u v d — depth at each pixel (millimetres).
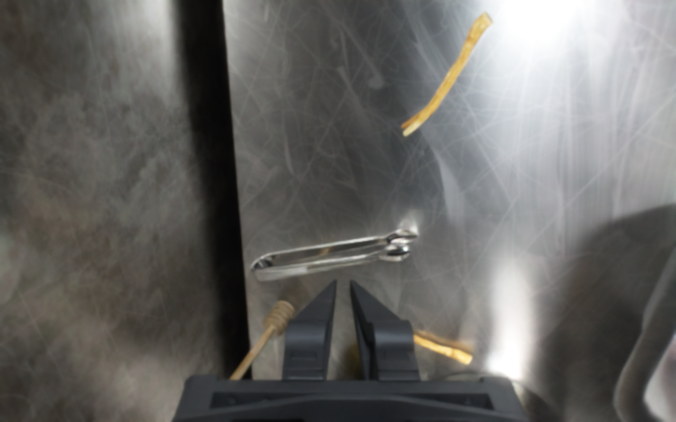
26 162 204
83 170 234
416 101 259
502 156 256
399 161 282
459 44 235
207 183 343
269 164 322
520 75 231
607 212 249
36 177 211
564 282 281
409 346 216
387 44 249
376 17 244
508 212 272
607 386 308
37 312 230
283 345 425
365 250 329
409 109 263
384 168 289
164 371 353
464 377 346
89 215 245
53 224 226
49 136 211
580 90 224
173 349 357
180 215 321
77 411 274
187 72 290
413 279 325
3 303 211
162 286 323
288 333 216
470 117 251
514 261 287
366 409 179
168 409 372
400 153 279
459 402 199
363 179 299
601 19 206
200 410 185
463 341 337
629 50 208
